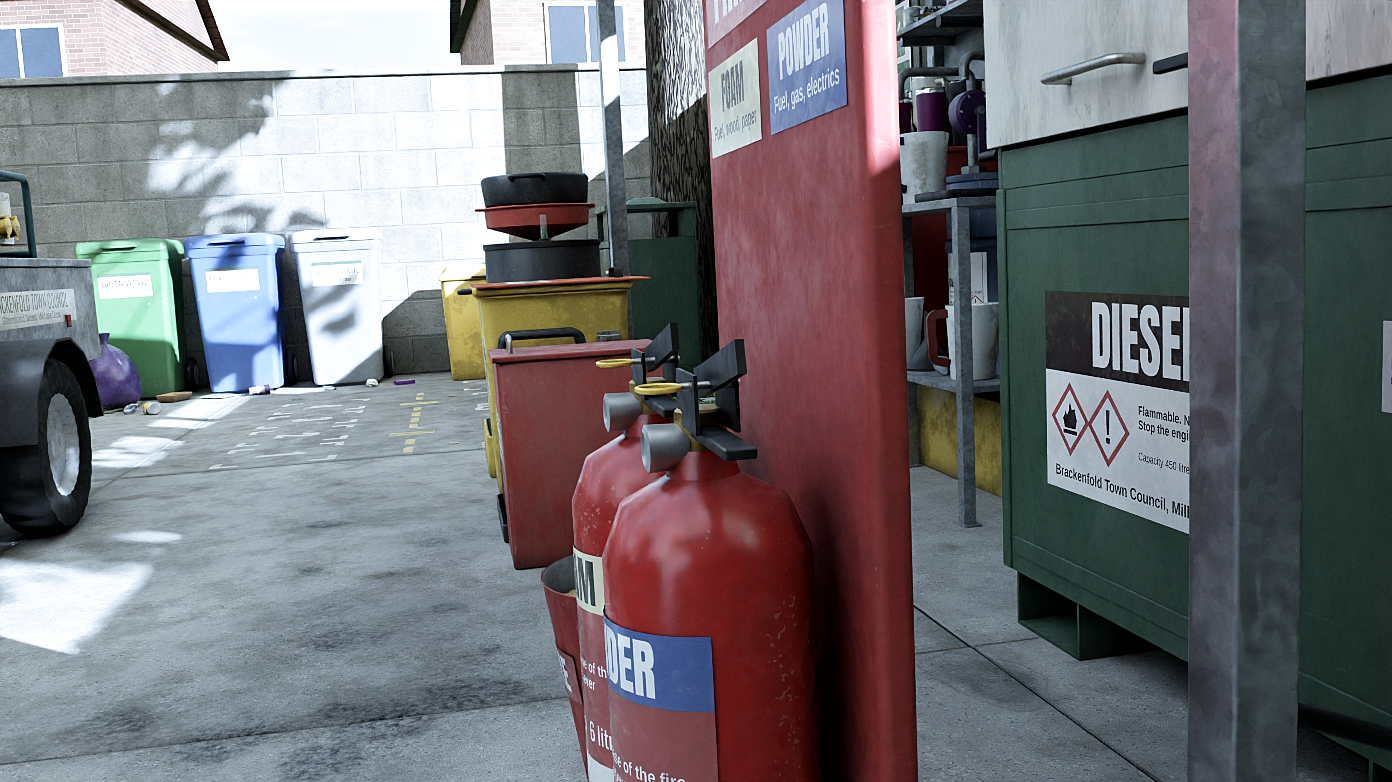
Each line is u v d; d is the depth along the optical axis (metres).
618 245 3.988
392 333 7.156
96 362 5.962
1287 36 0.818
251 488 3.584
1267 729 0.879
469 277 6.517
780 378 1.000
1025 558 1.919
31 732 1.695
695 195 6.564
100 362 5.965
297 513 3.174
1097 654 1.775
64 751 1.620
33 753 1.617
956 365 2.619
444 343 7.227
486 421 3.889
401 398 5.862
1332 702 1.237
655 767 0.836
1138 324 1.549
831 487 0.884
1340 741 1.233
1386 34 1.081
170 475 3.901
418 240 7.128
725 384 0.786
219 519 3.146
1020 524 1.927
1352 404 1.183
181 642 2.090
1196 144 0.865
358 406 5.614
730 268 1.147
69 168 6.684
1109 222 1.594
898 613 0.806
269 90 6.859
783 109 0.929
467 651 1.967
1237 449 0.847
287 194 6.947
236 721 1.704
